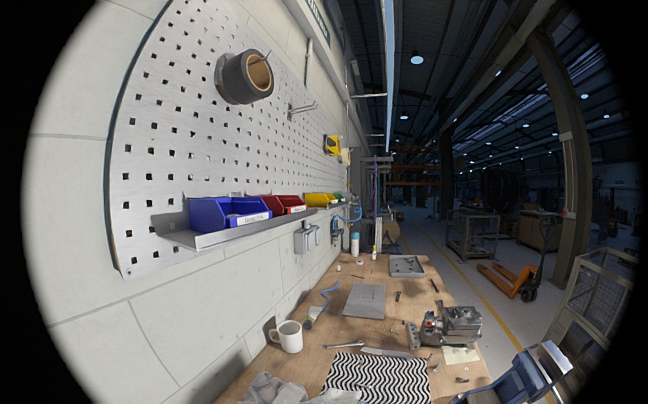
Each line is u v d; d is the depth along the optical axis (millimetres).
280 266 621
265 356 426
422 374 330
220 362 286
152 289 187
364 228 2501
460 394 203
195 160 247
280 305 602
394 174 8102
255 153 406
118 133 108
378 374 363
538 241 2444
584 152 845
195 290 280
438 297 736
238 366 338
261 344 460
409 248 4148
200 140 252
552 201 4229
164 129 180
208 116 259
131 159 135
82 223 79
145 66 112
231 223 205
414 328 517
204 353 253
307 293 852
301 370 386
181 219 225
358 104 2736
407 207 15401
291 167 587
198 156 252
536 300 1149
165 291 212
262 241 525
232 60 230
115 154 110
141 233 154
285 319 627
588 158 774
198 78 215
